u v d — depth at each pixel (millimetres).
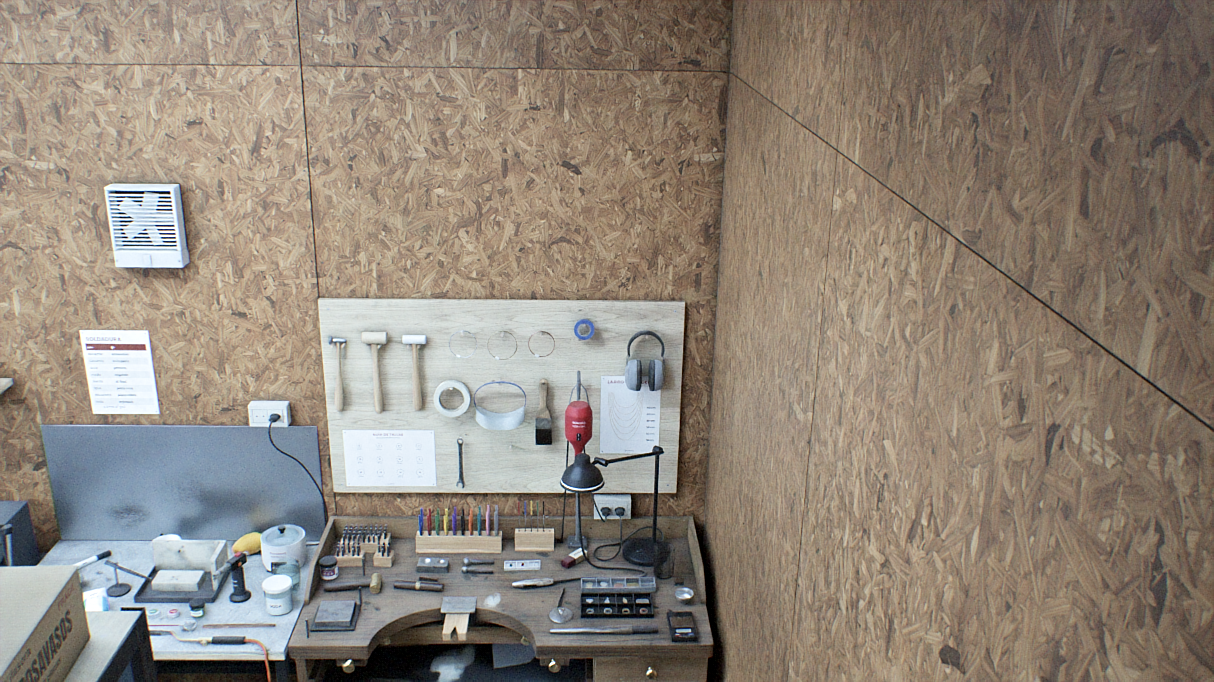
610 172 3102
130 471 3379
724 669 3040
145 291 3180
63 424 3321
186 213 3101
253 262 3160
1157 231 809
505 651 3326
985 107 1150
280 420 3297
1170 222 791
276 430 3346
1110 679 873
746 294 2707
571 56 2983
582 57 2985
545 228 3154
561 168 3093
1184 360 772
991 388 1130
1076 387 939
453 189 3104
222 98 2990
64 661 1435
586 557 3322
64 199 3074
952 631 1239
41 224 3098
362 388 3292
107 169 3049
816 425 1934
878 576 1538
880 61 1543
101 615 1580
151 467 3376
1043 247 1007
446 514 3413
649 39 2974
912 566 1386
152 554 3390
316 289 3196
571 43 2971
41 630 1367
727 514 3006
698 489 3476
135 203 3026
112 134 3014
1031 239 1033
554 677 3212
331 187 3089
